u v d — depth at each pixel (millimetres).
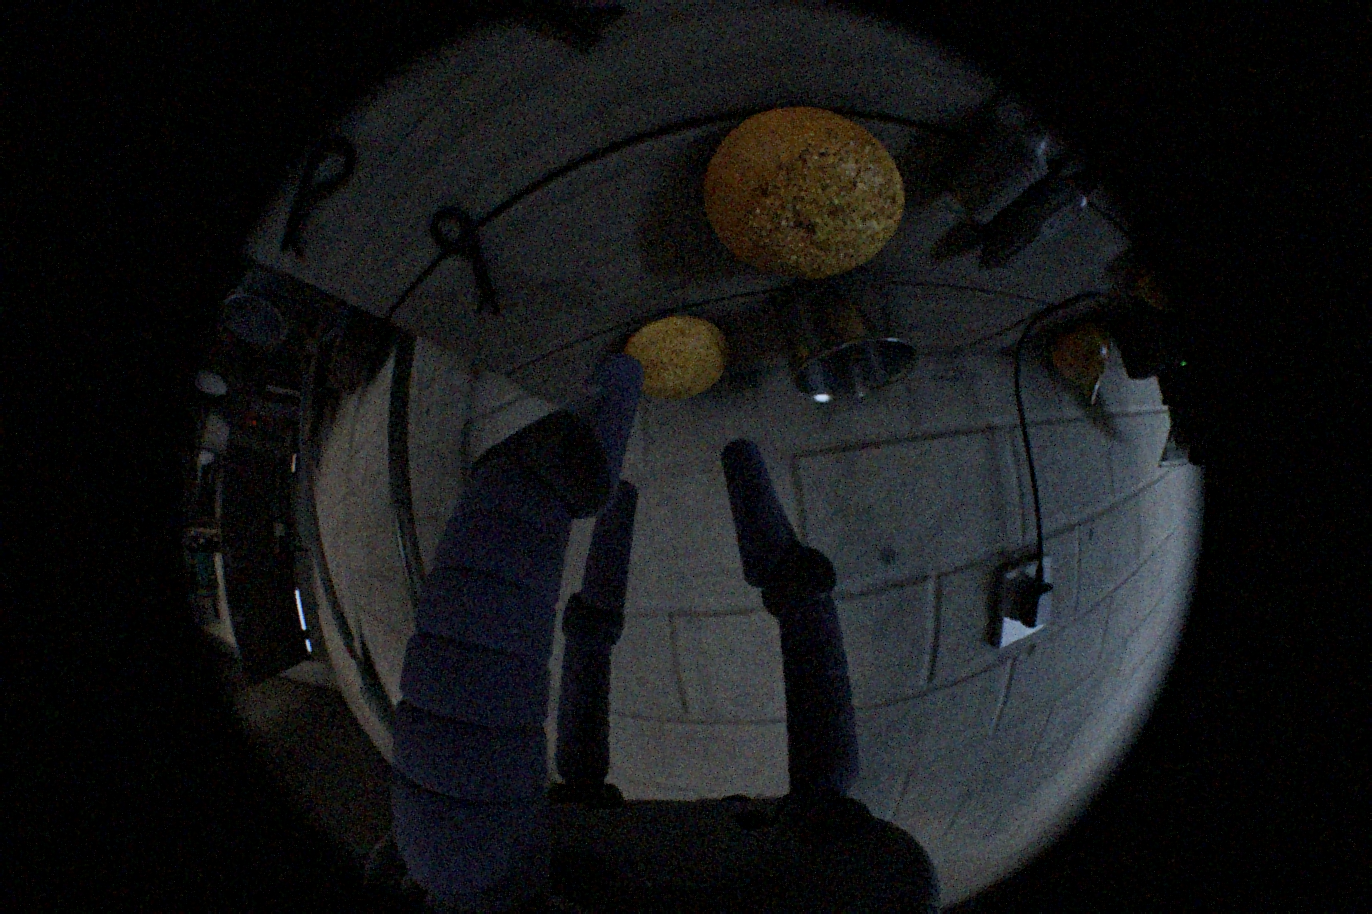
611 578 76
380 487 415
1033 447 161
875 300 105
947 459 191
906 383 204
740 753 211
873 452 209
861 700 191
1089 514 125
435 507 337
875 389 163
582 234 84
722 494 237
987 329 138
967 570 178
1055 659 121
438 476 339
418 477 359
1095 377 78
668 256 105
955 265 88
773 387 233
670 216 83
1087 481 129
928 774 152
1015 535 164
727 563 232
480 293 97
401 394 232
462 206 51
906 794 153
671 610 240
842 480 214
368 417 486
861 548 206
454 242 65
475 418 323
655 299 134
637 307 139
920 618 186
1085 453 131
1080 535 130
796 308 129
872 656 194
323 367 599
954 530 185
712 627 230
